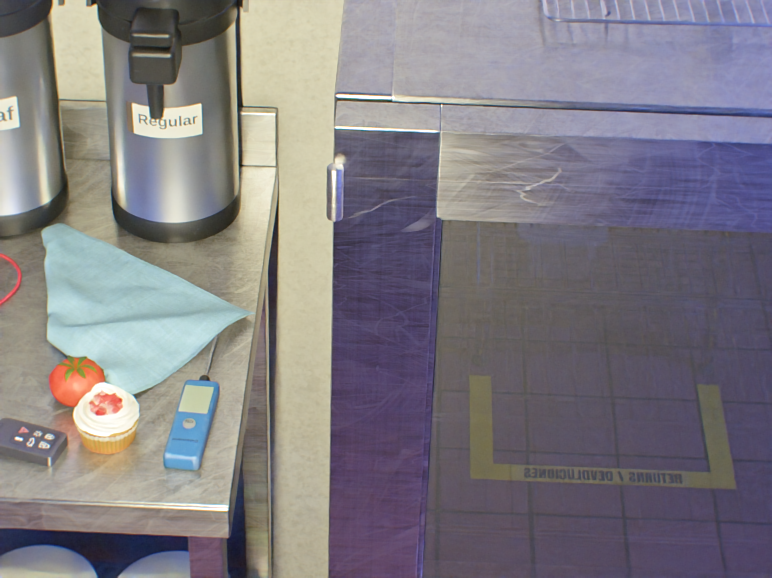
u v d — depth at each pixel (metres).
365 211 1.532
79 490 1.854
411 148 1.493
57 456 1.886
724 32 1.616
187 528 1.860
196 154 2.130
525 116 1.503
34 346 2.037
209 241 2.203
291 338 2.532
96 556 2.799
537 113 1.507
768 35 1.613
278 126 2.329
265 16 2.236
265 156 2.325
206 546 1.919
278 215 2.410
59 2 2.092
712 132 1.489
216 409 1.958
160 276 2.141
